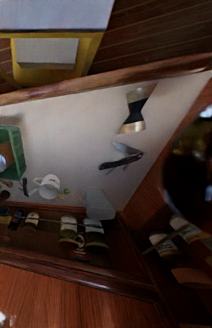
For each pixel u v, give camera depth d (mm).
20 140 322
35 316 235
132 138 270
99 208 461
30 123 300
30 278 293
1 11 242
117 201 414
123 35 631
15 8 235
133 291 233
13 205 521
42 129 304
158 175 278
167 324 197
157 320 215
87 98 240
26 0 226
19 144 312
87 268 276
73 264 287
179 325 160
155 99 218
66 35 259
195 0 525
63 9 223
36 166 391
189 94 204
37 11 232
